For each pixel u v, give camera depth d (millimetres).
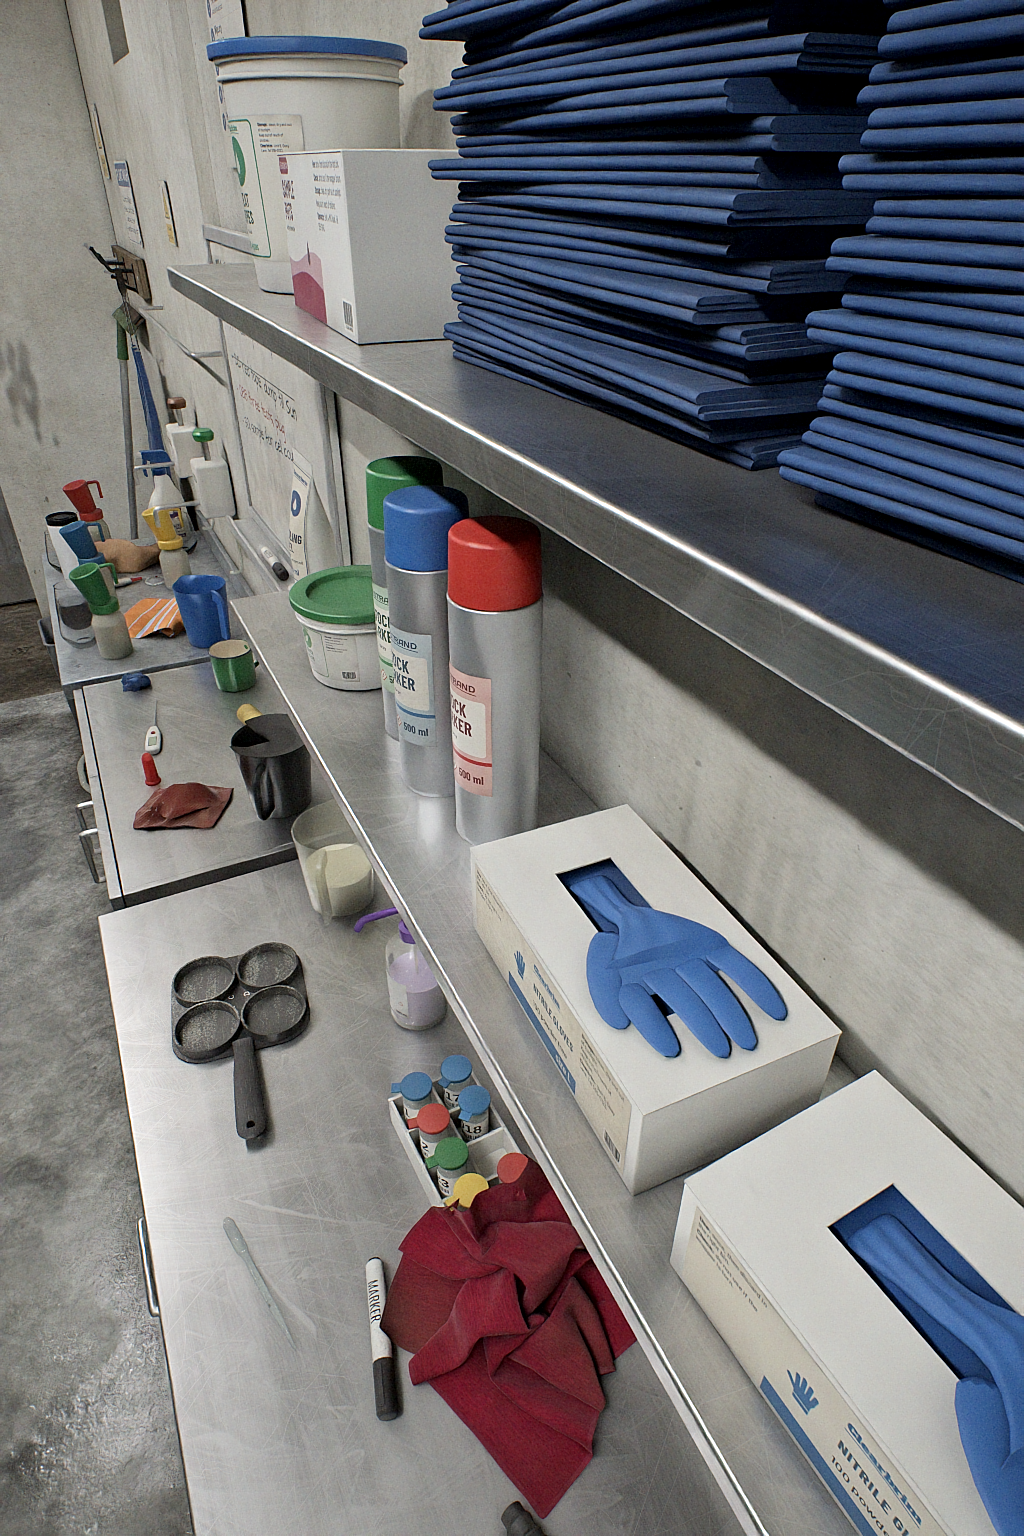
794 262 261
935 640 188
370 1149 988
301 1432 767
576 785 770
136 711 1780
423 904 645
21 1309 1695
